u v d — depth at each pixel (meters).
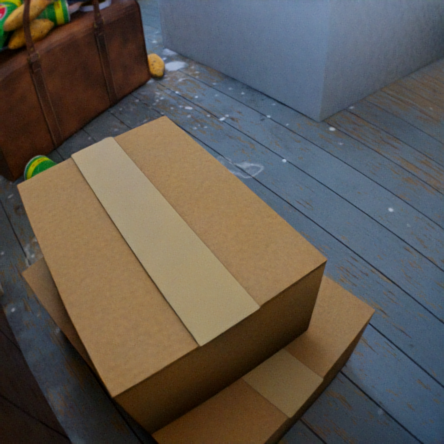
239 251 0.295
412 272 0.564
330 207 0.663
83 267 0.291
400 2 0.766
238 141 0.799
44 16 0.676
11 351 0.443
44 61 0.686
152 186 0.345
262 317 0.279
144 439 0.424
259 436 0.305
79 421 0.438
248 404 0.326
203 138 0.813
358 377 0.463
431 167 0.727
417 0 0.810
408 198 0.670
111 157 0.377
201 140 0.808
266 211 0.321
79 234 0.314
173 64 1.073
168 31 1.095
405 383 0.449
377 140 0.789
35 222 0.326
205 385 0.301
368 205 0.663
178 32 1.058
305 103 0.832
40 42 0.673
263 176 0.723
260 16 0.781
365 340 0.497
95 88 0.844
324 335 0.367
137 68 0.934
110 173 0.361
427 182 0.697
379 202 0.666
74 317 0.262
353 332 0.366
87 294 0.275
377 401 0.438
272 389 0.333
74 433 0.426
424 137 0.796
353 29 0.715
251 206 0.325
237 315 0.257
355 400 0.443
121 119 0.886
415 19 0.858
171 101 0.926
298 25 0.716
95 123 0.884
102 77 0.847
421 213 0.644
